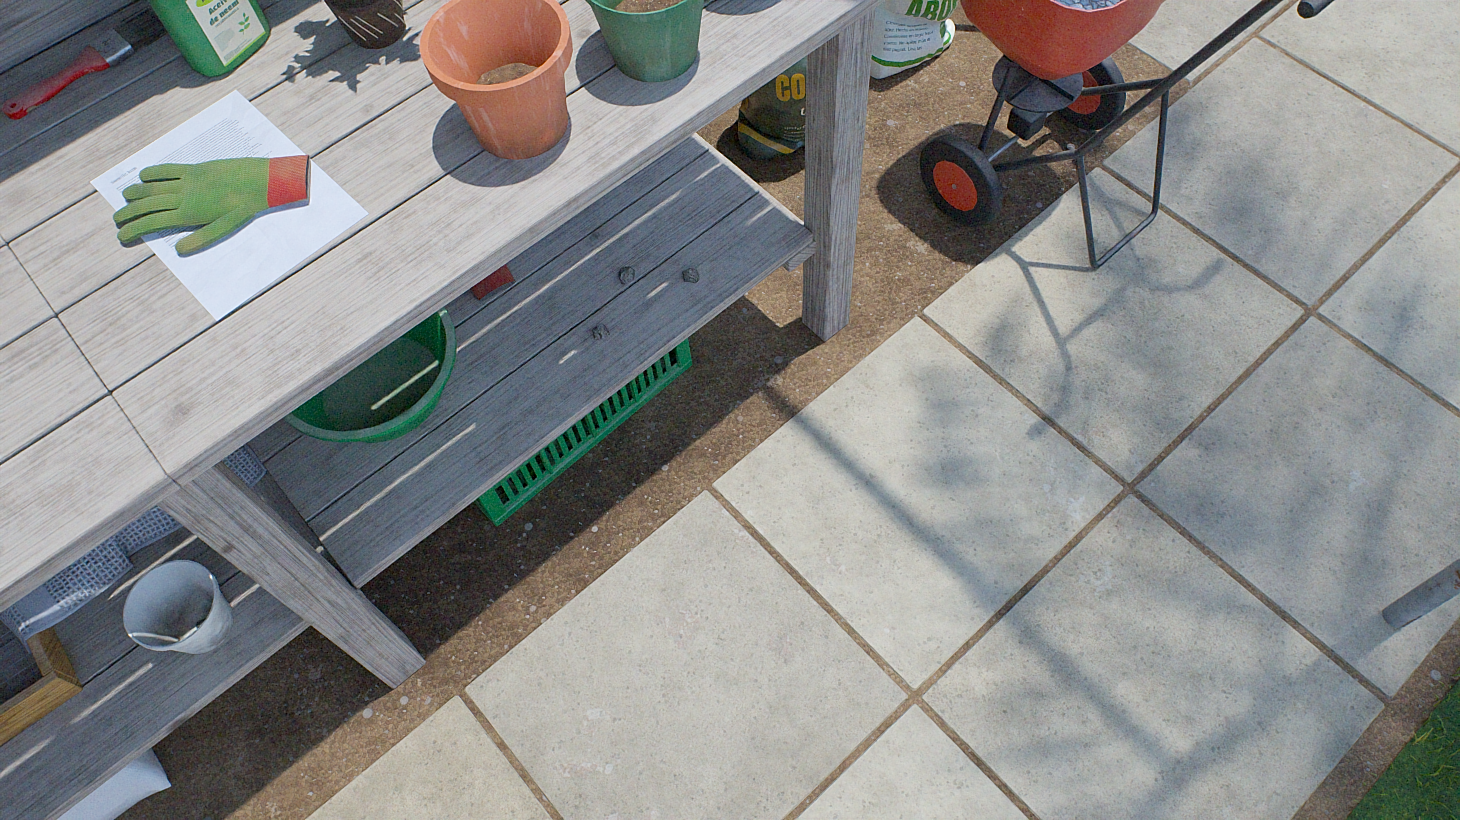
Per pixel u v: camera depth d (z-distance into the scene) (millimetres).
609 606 1919
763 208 1934
